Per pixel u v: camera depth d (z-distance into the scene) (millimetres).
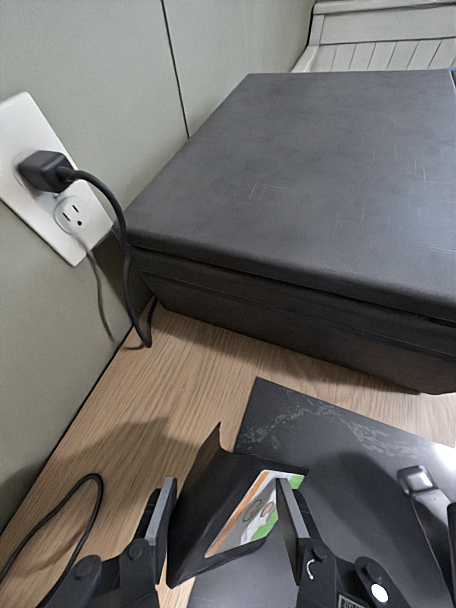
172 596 185
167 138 298
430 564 179
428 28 806
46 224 183
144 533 103
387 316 156
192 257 182
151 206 200
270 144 237
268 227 170
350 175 194
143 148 263
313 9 856
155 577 97
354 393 250
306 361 273
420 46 847
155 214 193
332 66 970
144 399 269
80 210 205
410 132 221
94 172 214
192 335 307
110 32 193
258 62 515
